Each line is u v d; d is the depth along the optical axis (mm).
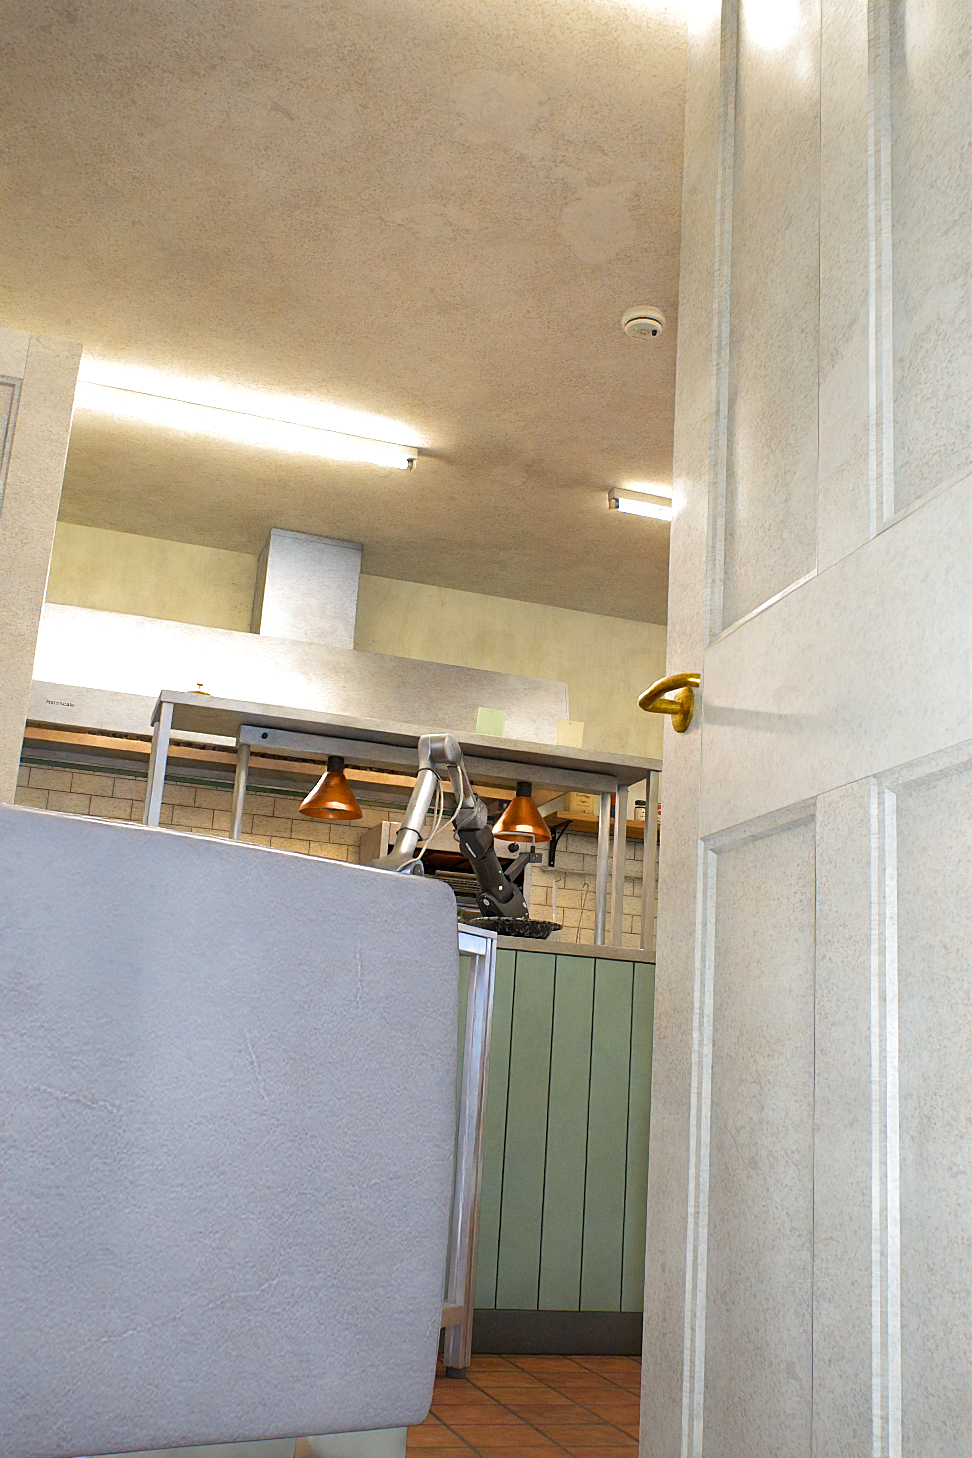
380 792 5653
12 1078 955
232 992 1060
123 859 1030
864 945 1099
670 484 4821
